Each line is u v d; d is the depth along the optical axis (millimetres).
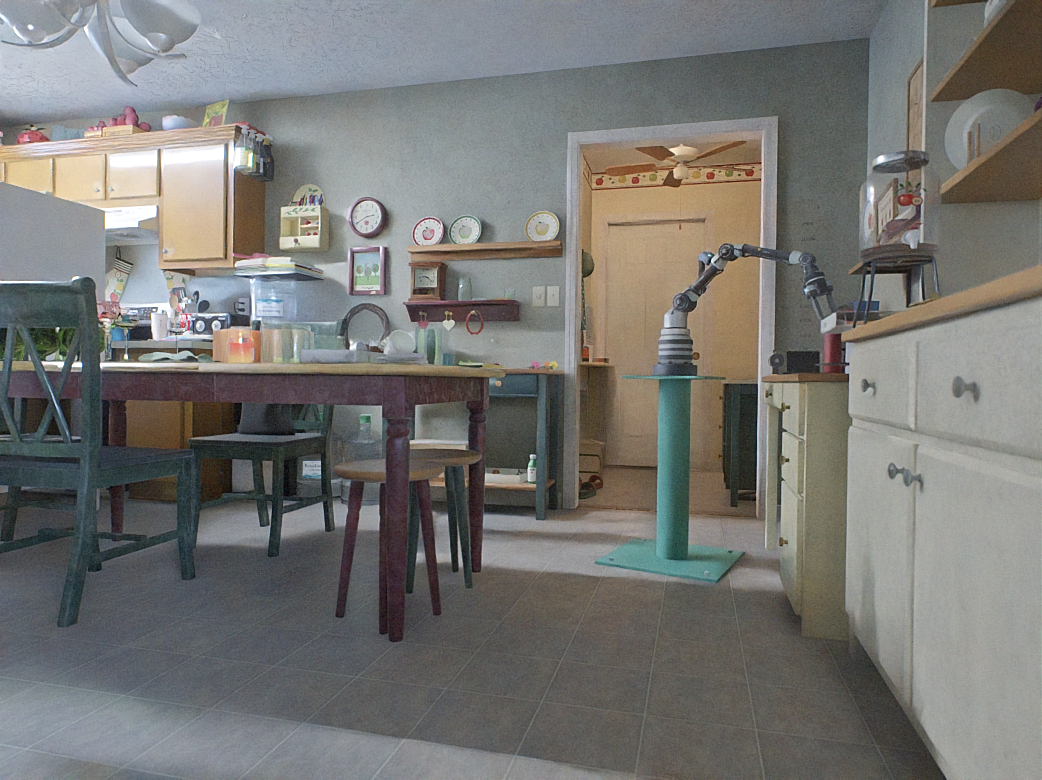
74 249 3347
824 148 3474
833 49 3460
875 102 3284
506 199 3894
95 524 2461
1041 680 769
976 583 949
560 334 3821
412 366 1758
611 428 5738
